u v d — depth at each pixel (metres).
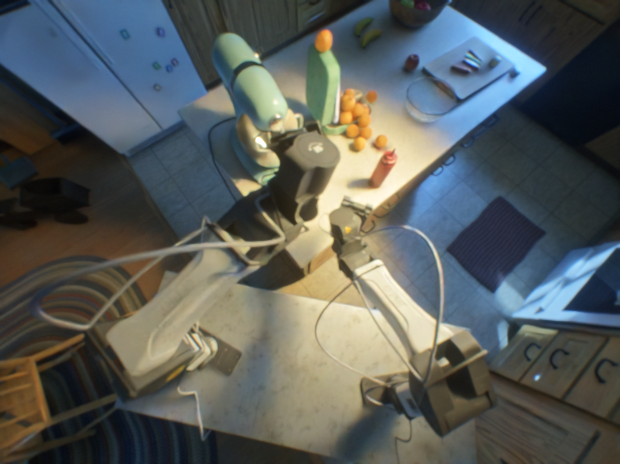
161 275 1.644
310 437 0.586
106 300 1.586
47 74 1.253
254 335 0.660
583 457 0.781
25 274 1.643
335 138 0.913
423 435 0.587
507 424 1.014
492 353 1.487
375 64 1.039
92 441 1.344
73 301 1.586
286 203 0.270
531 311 1.422
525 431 0.945
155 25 1.380
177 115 1.888
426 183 1.874
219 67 0.606
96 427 1.364
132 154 1.964
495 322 1.544
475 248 1.697
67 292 1.605
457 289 1.611
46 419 0.905
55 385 1.431
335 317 0.675
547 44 1.672
